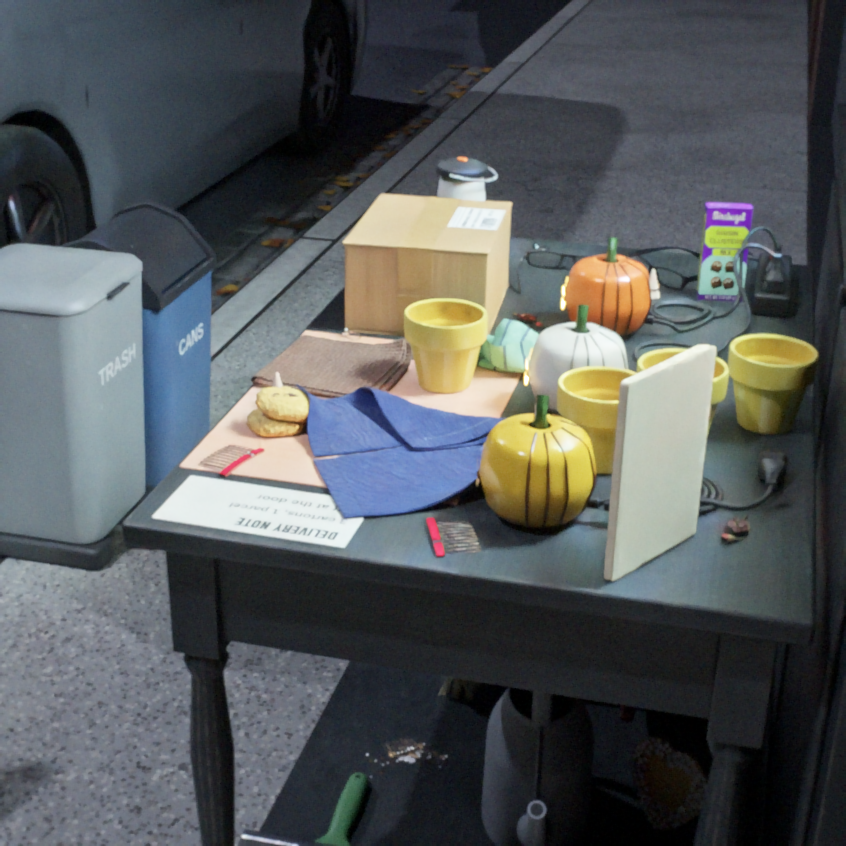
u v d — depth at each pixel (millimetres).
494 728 1840
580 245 2313
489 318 1931
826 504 1594
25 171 3898
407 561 1368
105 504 2880
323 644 1476
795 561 1379
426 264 1870
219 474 1526
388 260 1880
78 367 2692
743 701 1363
